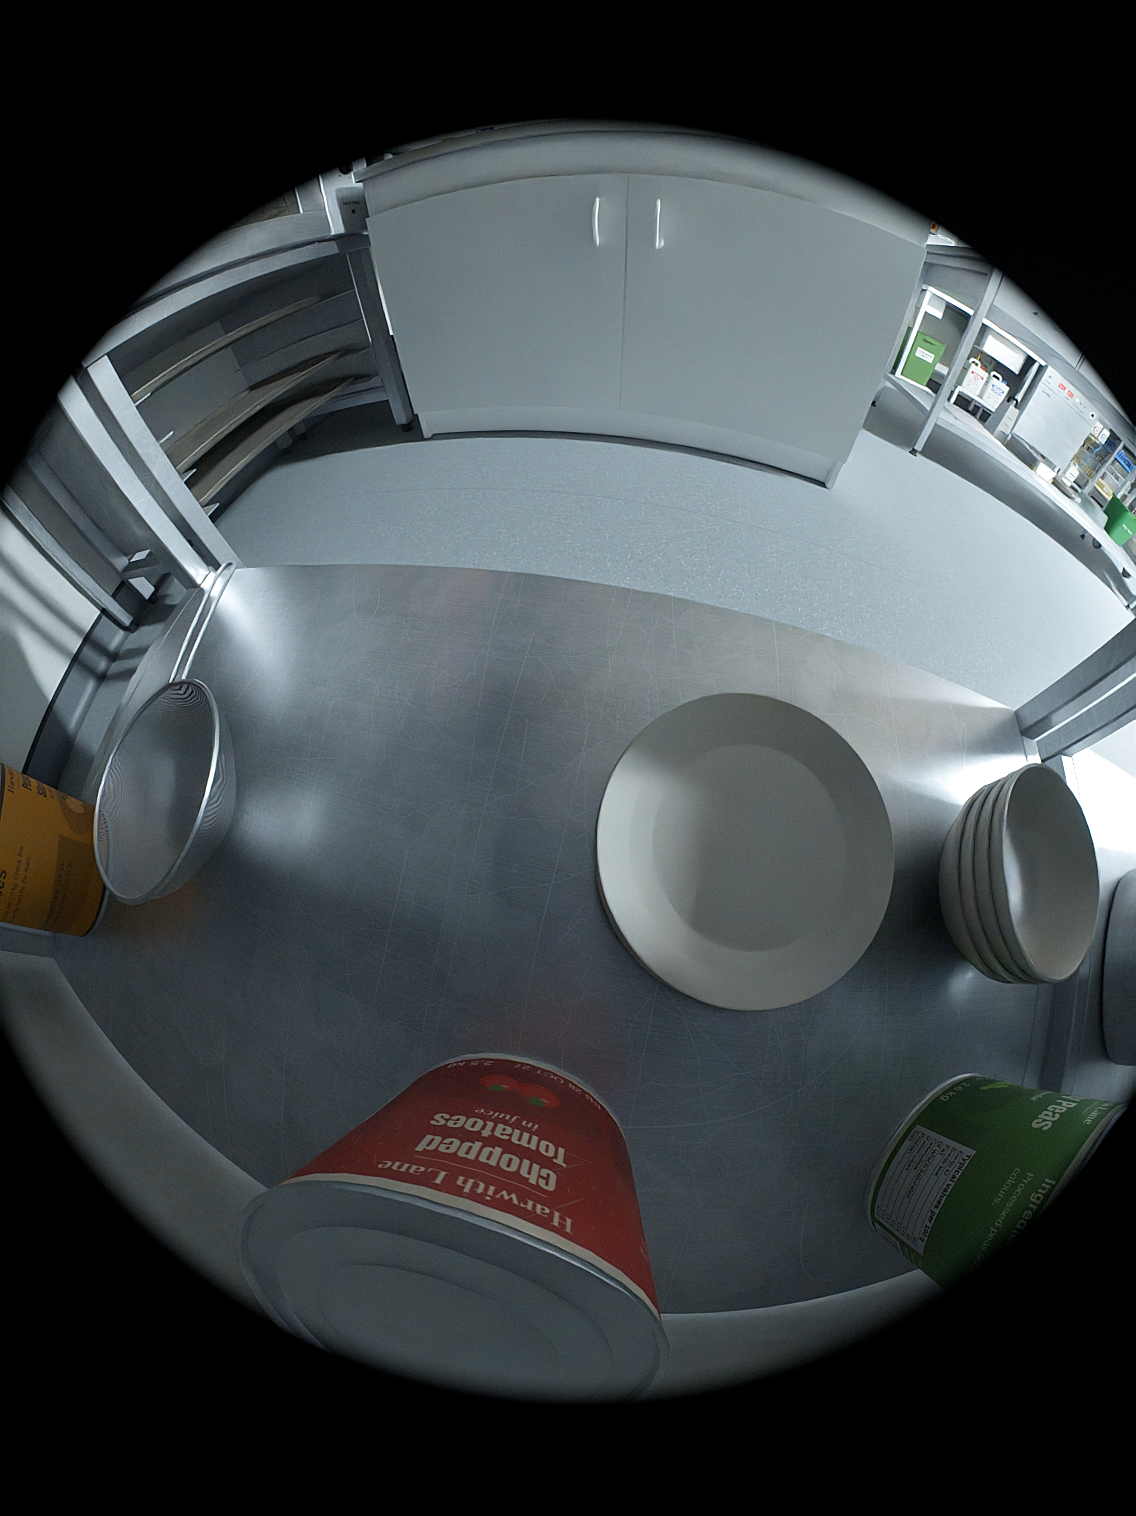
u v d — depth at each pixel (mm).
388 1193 63
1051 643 607
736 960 196
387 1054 199
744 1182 162
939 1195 91
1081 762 267
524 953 227
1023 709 280
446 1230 60
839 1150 163
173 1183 96
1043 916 166
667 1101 190
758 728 246
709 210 252
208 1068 177
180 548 326
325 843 251
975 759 271
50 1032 114
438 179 205
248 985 208
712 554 633
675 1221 152
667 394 652
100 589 497
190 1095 163
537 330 551
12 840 114
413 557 642
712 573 614
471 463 774
